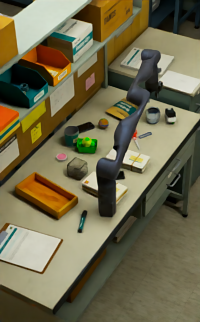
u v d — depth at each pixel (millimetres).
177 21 5826
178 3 5714
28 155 3733
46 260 3082
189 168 4171
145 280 4066
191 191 4655
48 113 3622
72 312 3658
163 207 4539
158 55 3440
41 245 3153
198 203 4564
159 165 3584
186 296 3972
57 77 3126
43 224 3263
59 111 3725
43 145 3727
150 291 4003
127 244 4026
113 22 3461
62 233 3216
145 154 3655
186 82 3980
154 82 3588
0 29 2620
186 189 4298
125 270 4126
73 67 3251
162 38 4372
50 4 3106
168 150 3678
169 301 3946
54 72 3208
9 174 3614
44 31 2922
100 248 3139
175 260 4182
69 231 3225
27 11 3058
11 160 3439
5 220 3289
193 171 4524
